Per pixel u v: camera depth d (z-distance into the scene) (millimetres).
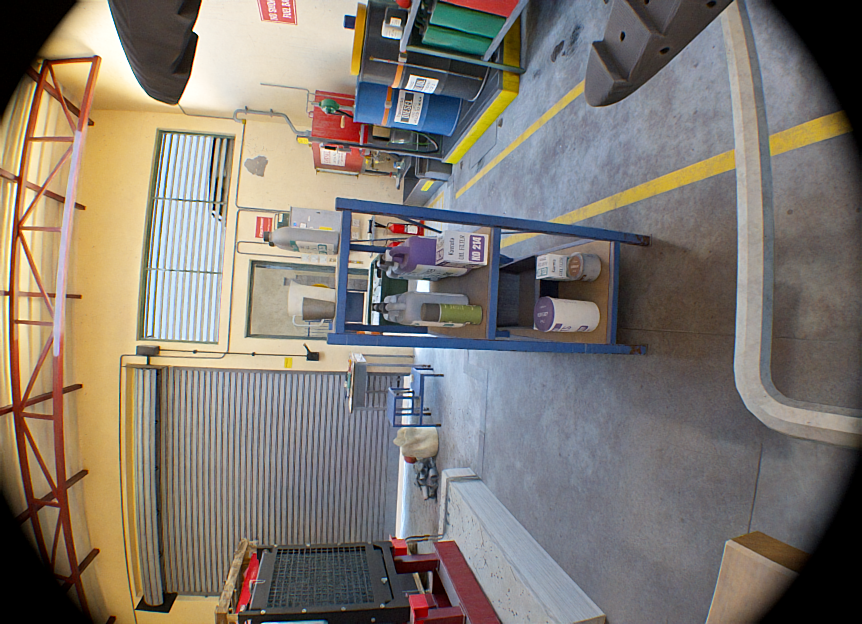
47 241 3840
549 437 2004
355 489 5310
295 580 1924
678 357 1268
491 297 1283
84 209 4429
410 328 2044
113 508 4479
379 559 2199
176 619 4607
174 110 4607
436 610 1905
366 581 2006
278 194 4992
